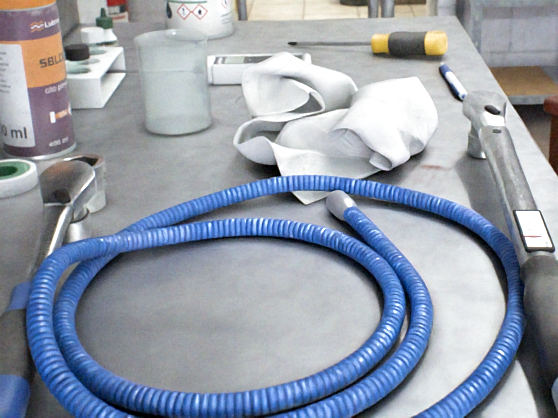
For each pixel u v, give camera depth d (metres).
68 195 0.672
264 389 0.517
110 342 0.592
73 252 0.619
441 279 0.658
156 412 0.514
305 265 0.680
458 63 1.185
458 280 0.656
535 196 0.791
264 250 0.704
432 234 0.725
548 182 0.819
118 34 1.355
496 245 0.683
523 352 0.573
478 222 0.714
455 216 0.735
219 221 0.721
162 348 0.584
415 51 1.204
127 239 0.678
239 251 0.703
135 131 0.961
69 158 0.784
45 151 0.887
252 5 5.748
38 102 0.871
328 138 0.836
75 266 0.688
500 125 0.803
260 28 1.382
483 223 0.710
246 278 0.664
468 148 0.881
